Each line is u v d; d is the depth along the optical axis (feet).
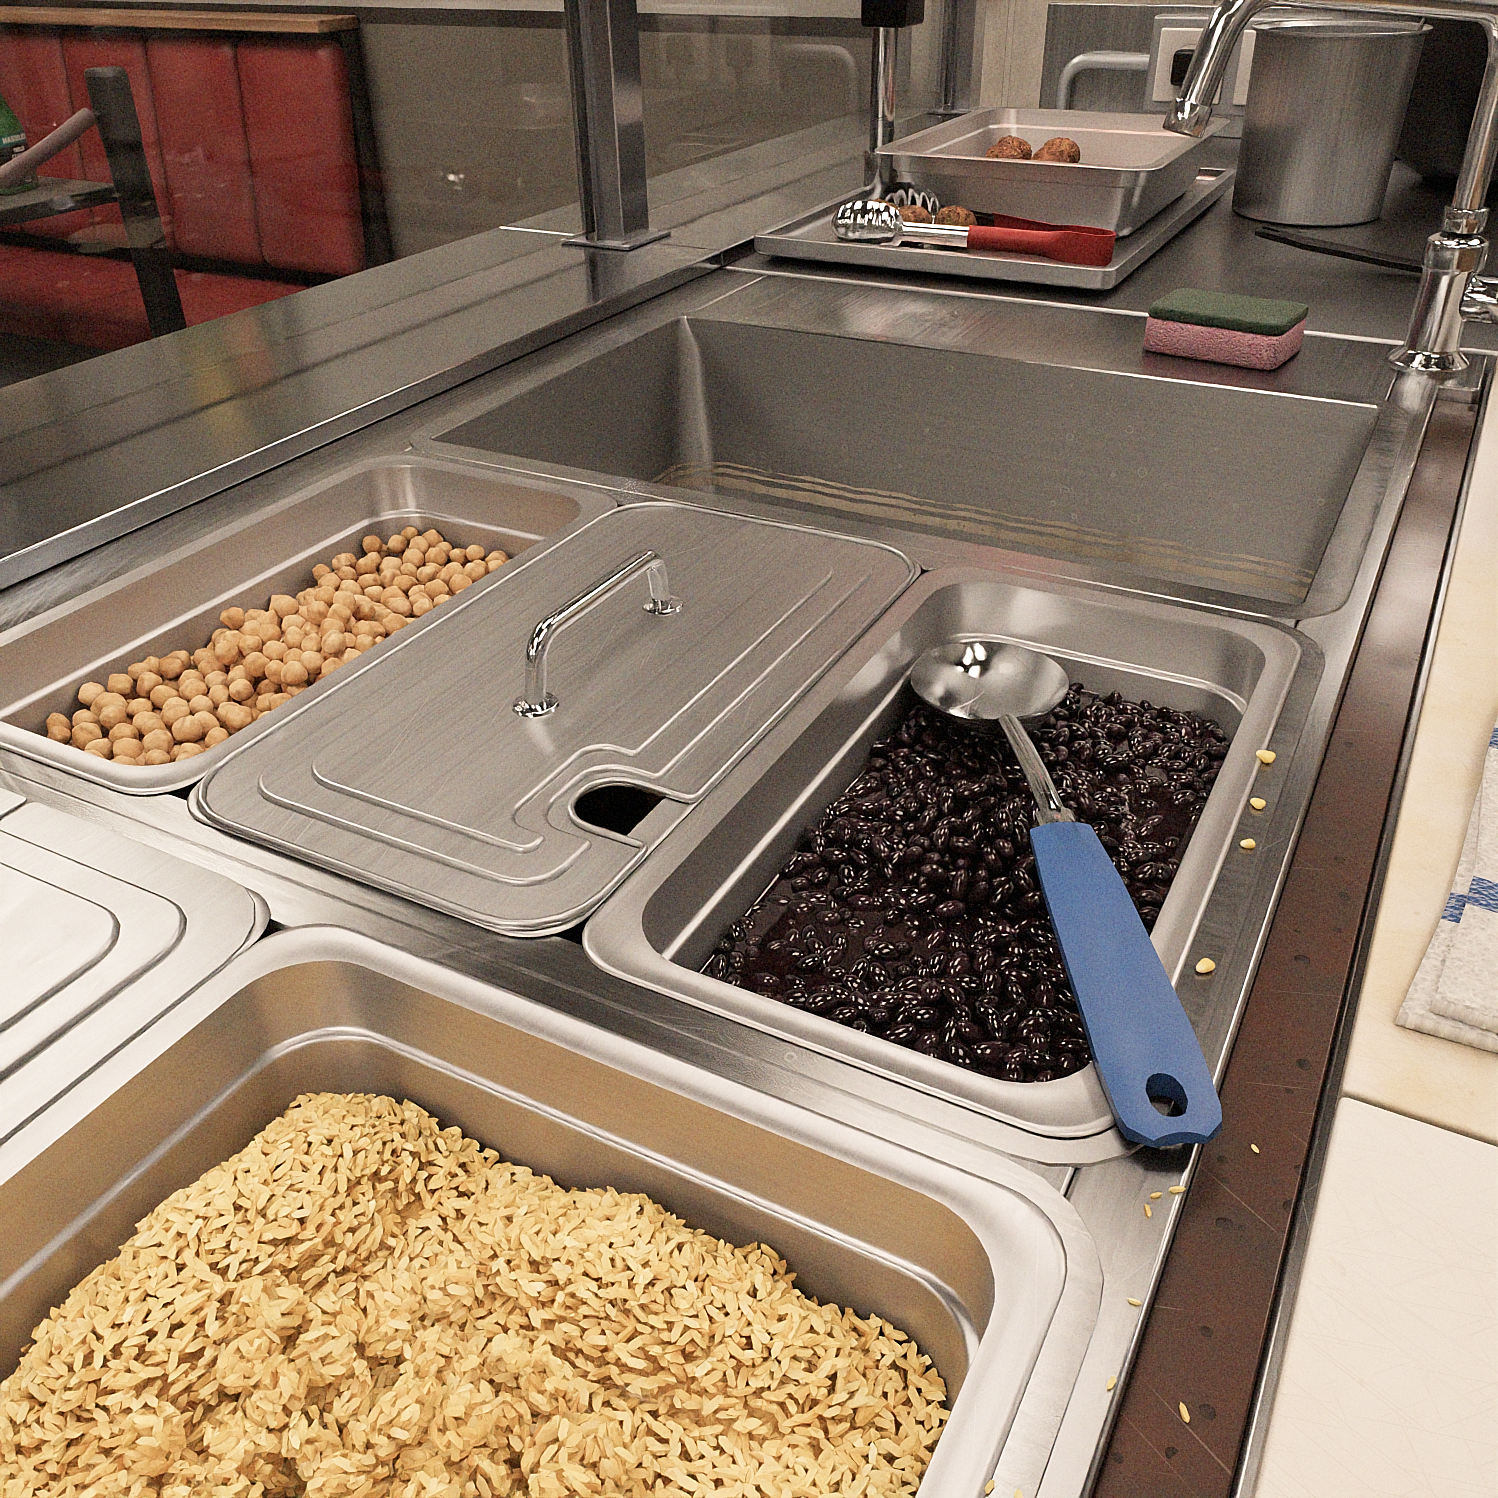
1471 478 2.431
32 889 1.444
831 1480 1.056
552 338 3.245
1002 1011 1.479
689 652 1.868
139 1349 1.136
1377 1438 0.931
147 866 1.500
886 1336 1.178
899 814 1.794
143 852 1.522
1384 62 3.920
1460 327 2.901
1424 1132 1.156
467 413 2.818
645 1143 1.269
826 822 1.784
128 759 1.916
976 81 6.032
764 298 3.577
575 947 1.385
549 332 3.228
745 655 1.866
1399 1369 0.973
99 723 2.034
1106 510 3.140
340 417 2.689
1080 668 2.070
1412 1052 1.235
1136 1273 1.052
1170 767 1.882
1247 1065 1.276
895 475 3.360
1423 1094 1.192
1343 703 1.831
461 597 2.072
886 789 1.860
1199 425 2.946
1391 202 4.485
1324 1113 1.229
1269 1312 1.056
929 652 2.066
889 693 1.981
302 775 1.636
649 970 1.348
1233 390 2.876
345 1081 1.431
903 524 3.415
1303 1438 0.931
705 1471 1.077
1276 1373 1.016
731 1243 1.254
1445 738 1.683
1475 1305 1.016
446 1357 1.145
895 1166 1.136
